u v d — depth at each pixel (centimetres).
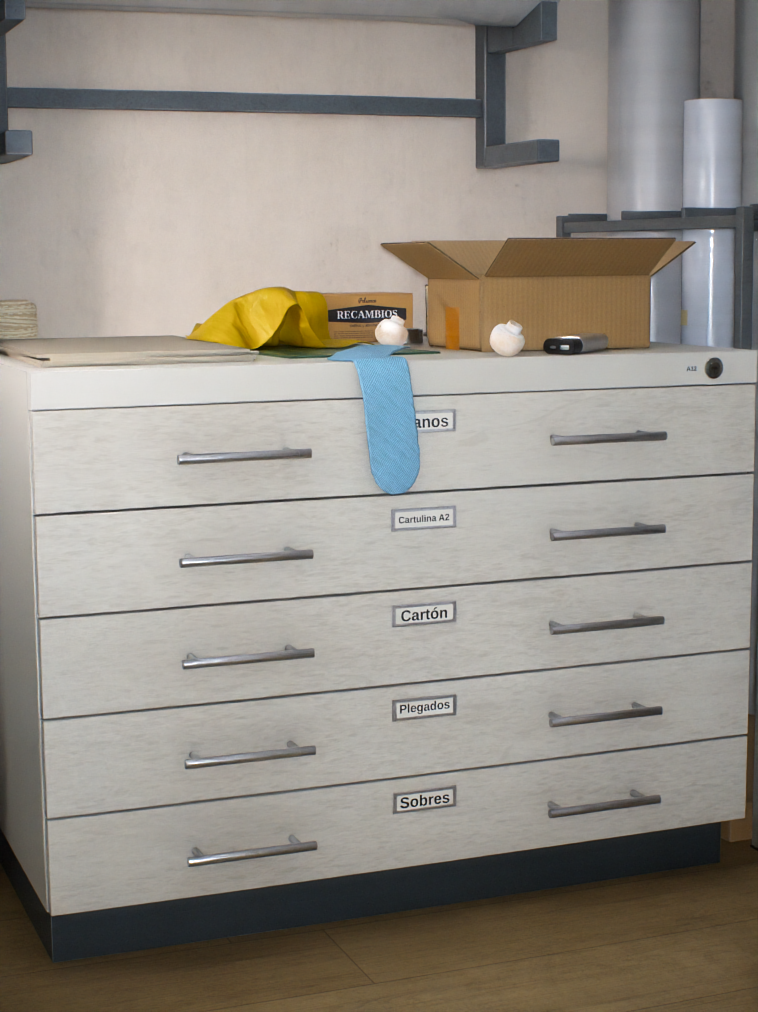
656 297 294.6
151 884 218.7
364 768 227.3
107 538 211.1
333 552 221.9
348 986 213.1
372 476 222.5
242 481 216.3
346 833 227.5
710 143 276.9
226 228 285.4
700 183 278.4
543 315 241.9
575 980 214.2
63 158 274.4
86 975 216.7
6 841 250.7
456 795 232.7
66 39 272.2
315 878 226.8
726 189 278.0
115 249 279.3
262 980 215.0
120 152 277.6
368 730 226.8
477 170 300.1
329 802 226.1
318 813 225.7
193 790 219.2
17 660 225.3
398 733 228.4
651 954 222.0
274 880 224.7
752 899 240.6
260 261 288.2
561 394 230.7
